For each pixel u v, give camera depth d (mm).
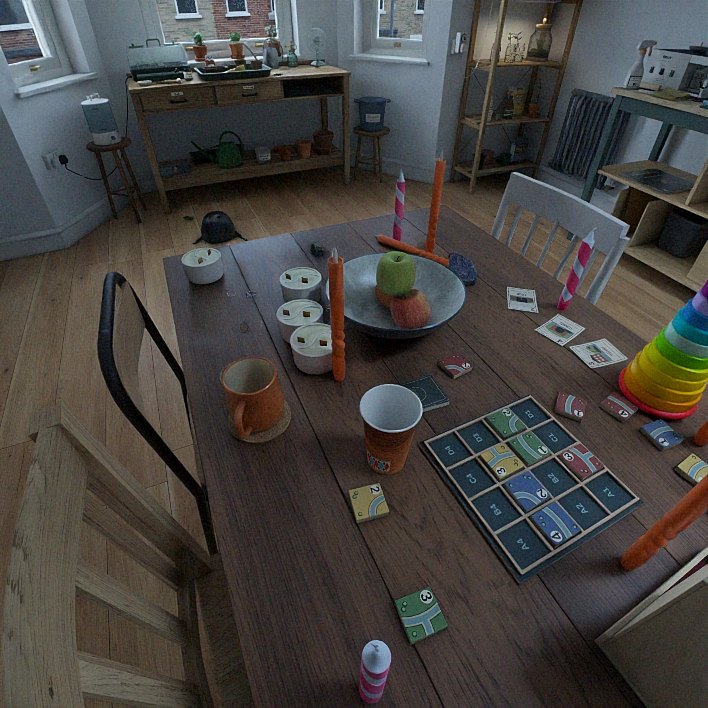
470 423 637
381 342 795
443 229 1164
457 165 3485
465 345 790
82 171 2691
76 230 2685
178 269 995
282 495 557
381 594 465
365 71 3259
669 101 1927
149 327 959
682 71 1994
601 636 415
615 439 627
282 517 533
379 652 276
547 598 461
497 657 418
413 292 770
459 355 754
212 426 642
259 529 521
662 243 2399
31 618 289
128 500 535
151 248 2620
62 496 394
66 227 2601
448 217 1225
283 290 860
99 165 2703
